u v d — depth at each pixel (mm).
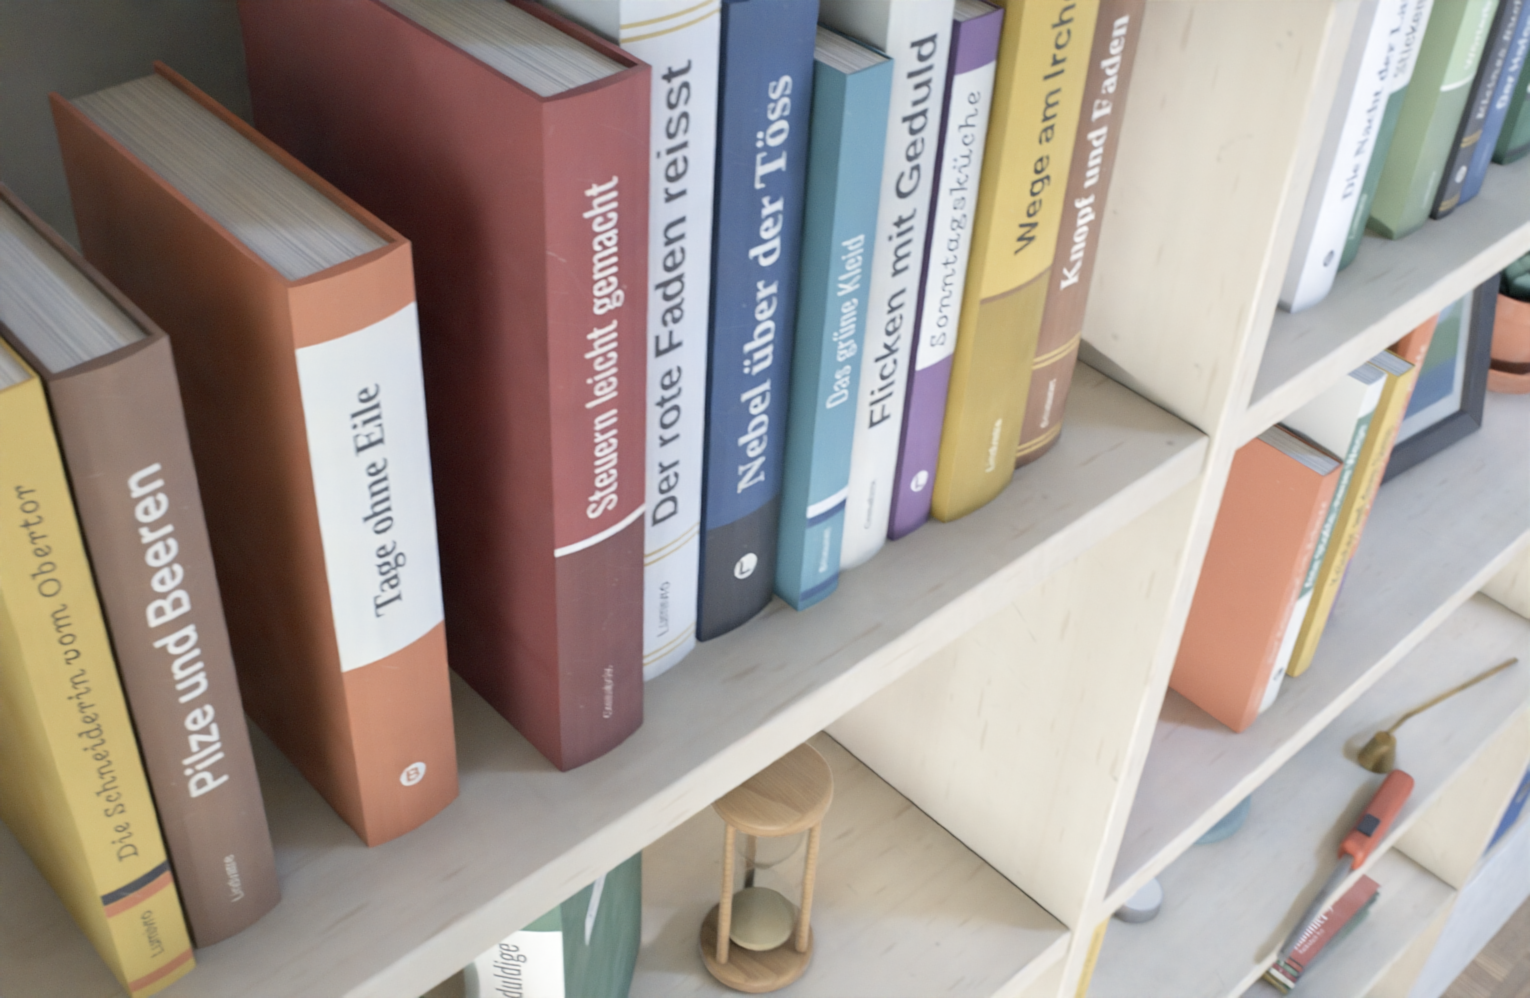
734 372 487
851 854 880
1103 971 1202
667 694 532
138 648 381
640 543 473
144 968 431
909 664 570
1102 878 830
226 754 418
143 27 590
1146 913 1229
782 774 754
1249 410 667
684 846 878
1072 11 494
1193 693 974
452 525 491
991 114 507
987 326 553
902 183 490
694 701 530
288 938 455
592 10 398
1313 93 560
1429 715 1414
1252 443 867
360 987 445
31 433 329
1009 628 790
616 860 502
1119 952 1215
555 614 465
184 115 424
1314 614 965
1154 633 720
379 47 410
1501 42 738
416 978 459
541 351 412
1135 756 771
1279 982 1608
